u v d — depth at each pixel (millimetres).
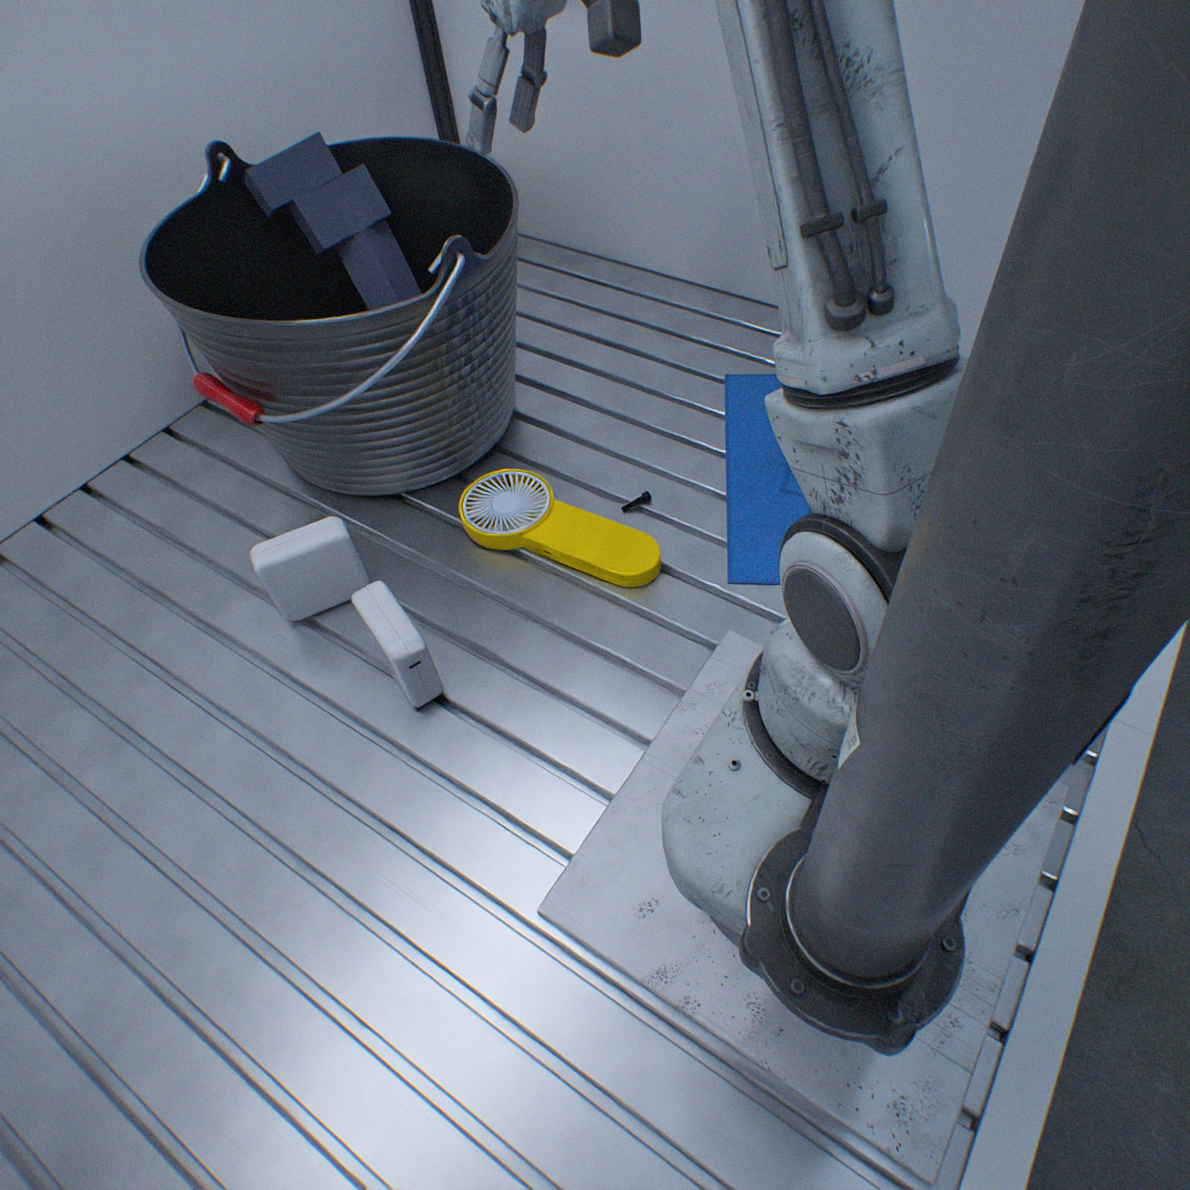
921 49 721
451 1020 513
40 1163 481
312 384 677
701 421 861
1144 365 104
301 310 899
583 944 531
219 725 663
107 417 858
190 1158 486
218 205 800
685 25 821
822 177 253
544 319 1003
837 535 304
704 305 997
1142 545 123
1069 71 101
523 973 527
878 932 276
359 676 684
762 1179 451
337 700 671
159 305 857
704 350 939
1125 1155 1086
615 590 724
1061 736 169
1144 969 1225
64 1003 535
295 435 746
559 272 1081
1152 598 133
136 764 646
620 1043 498
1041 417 119
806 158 244
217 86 819
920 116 757
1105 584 131
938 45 712
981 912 522
